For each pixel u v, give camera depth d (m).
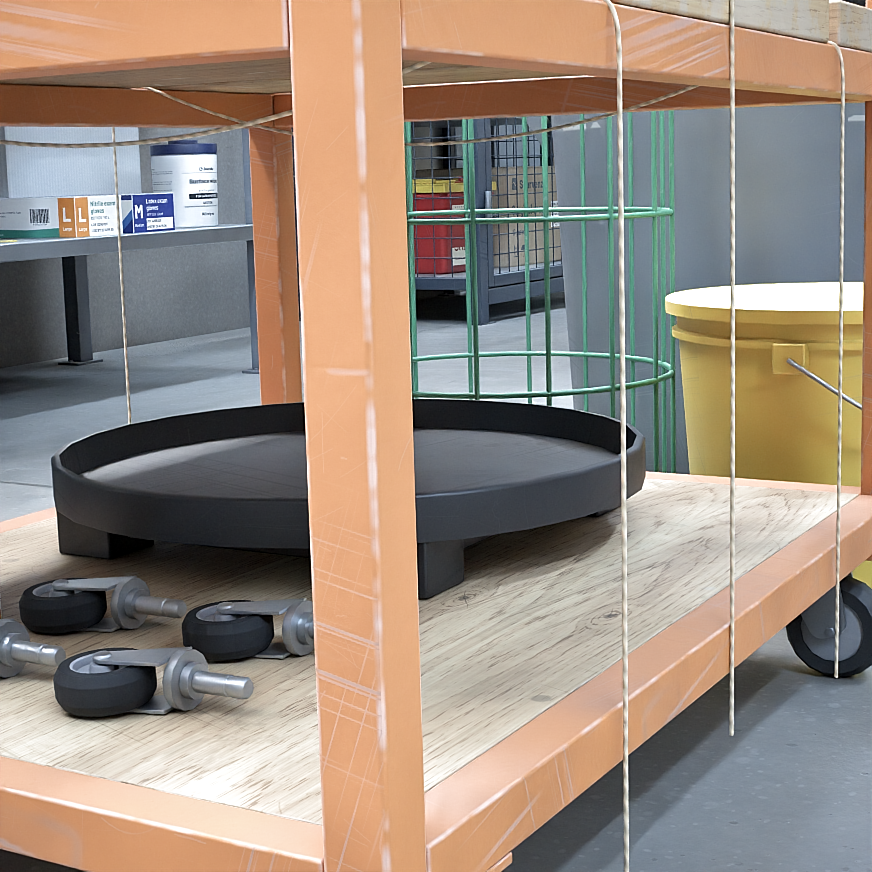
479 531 0.981
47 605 0.915
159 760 0.721
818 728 1.138
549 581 1.015
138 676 0.779
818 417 1.367
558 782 0.722
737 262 1.765
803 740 1.115
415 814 0.611
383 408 0.574
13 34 0.624
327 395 0.576
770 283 1.768
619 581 1.010
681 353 1.483
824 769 1.060
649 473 1.359
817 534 1.120
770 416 1.385
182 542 0.985
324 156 0.561
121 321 3.838
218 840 0.635
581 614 0.938
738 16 0.869
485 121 4.087
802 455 1.379
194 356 3.614
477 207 4.086
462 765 0.706
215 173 3.184
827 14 1.010
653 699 0.816
